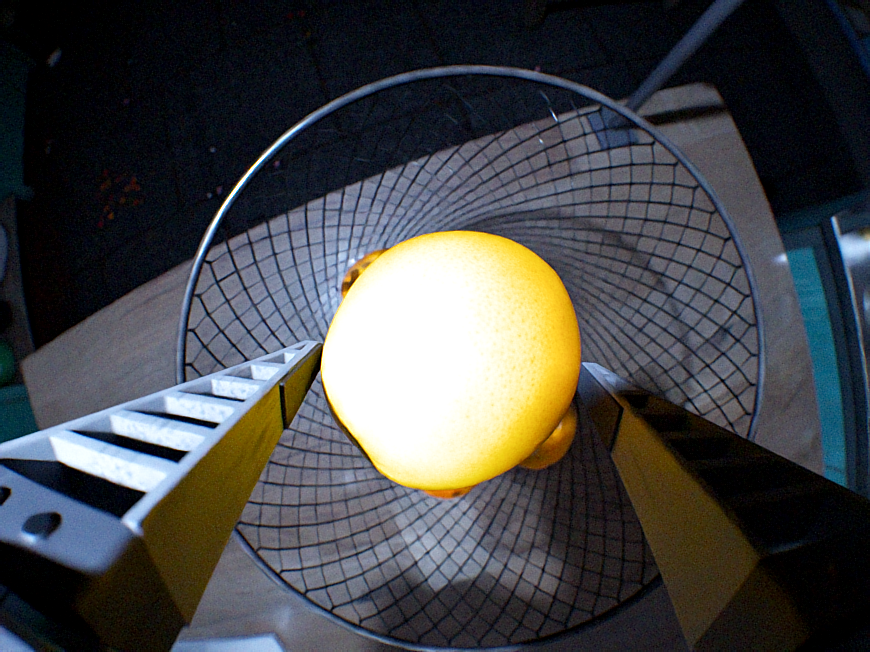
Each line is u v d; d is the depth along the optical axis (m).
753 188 0.525
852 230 0.477
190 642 0.497
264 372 0.085
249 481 0.064
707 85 0.525
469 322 0.078
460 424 0.078
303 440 0.514
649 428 0.068
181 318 0.185
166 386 0.511
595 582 0.518
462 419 0.078
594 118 0.510
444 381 0.076
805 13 1.370
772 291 0.524
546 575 0.517
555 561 0.517
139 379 0.511
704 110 0.525
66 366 0.508
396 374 0.078
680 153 0.189
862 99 1.372
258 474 0.068
